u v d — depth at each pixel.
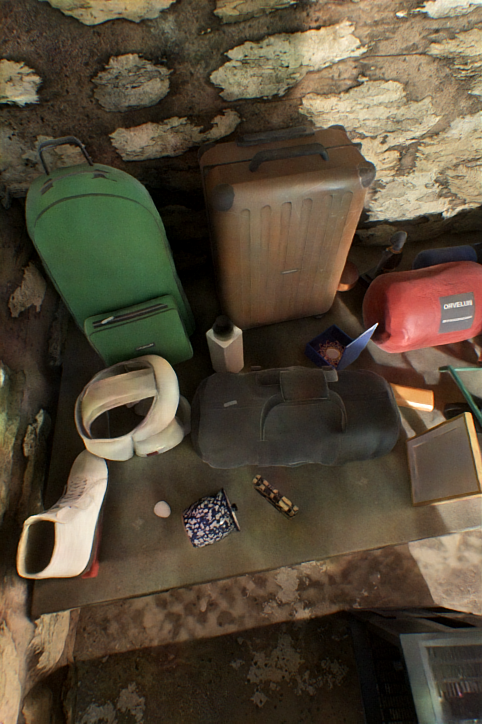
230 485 0.893
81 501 0.725
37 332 0.997
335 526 0.837
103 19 0.694
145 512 0.863
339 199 0.745
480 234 1.380
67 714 0.857
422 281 0.946
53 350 1.079
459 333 0.980
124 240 0.749
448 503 0.859
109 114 0.847
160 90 0.815
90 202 0.662
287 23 0.758
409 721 0.863
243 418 0.788
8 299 0.898
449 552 1.053
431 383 1.035
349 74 0.865
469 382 1.034
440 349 1.098
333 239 0.838
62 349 1.114
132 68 0.769
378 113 0.935
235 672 0.919
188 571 0.795
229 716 0.875
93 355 1.114
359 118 0.933
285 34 0.766
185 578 0.788
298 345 1.118
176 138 0.904
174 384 0.783
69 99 0.812
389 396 0.828
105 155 0.925
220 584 1.023
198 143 0.920
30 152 0.884
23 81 0.755
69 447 0.955
